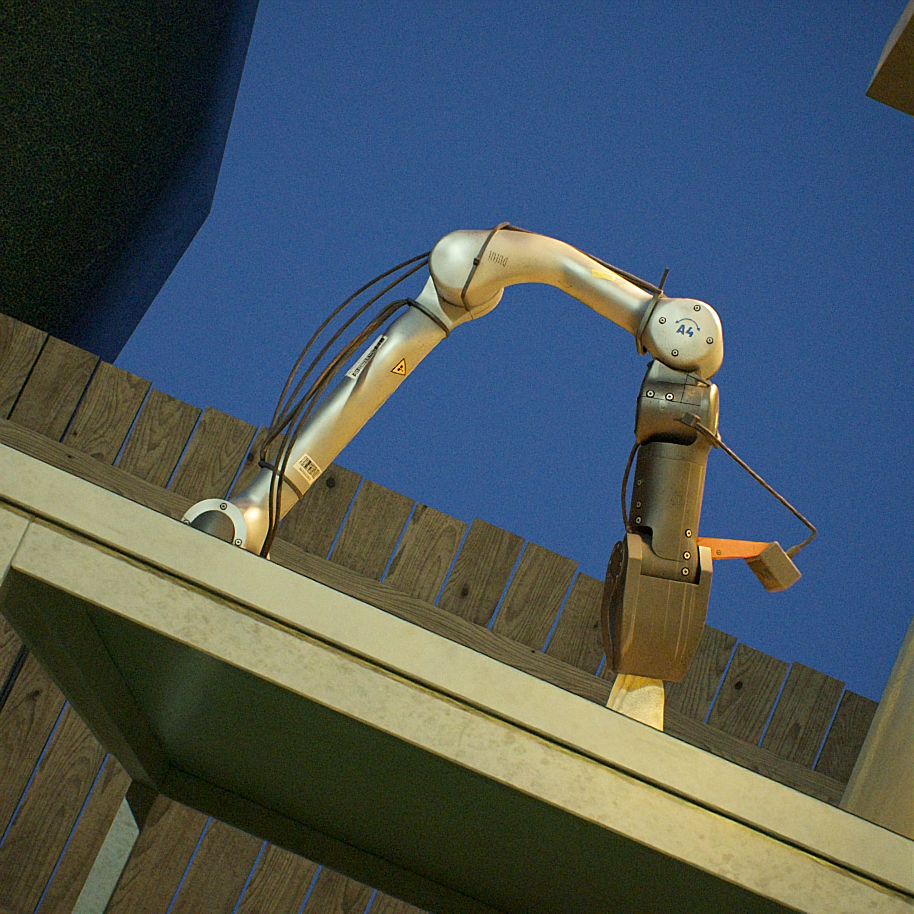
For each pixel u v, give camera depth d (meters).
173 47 9.600
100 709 2.160
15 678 2.289
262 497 2.302
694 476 2.263
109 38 9.313
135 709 2.370
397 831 2.499
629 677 2.247
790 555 2.322
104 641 1.968
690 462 2.261
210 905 5.990
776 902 1.443
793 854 1.448
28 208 9.234
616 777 1.451
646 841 1.444
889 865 1.440
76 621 1.789
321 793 2.450
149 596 1.457
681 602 2.238
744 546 2.311
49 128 9.205
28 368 6.266
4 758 6.040
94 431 6.241
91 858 5.997
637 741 1.447
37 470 1.459
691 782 1.443
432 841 2.440
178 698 2.151
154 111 9.529
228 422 6.267
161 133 9.582
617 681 2.252
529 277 2.342
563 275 2.337
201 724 2.291
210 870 6.009
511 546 6.239
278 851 6.032
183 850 6.017
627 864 1.912
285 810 2.869
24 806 6.019
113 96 9.373
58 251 9.384
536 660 6.131
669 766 1.445
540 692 1.449
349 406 2.319
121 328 10.289
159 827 6.026
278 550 6.155
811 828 1.442
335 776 2.222
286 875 6.020
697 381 2.283
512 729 1.454
